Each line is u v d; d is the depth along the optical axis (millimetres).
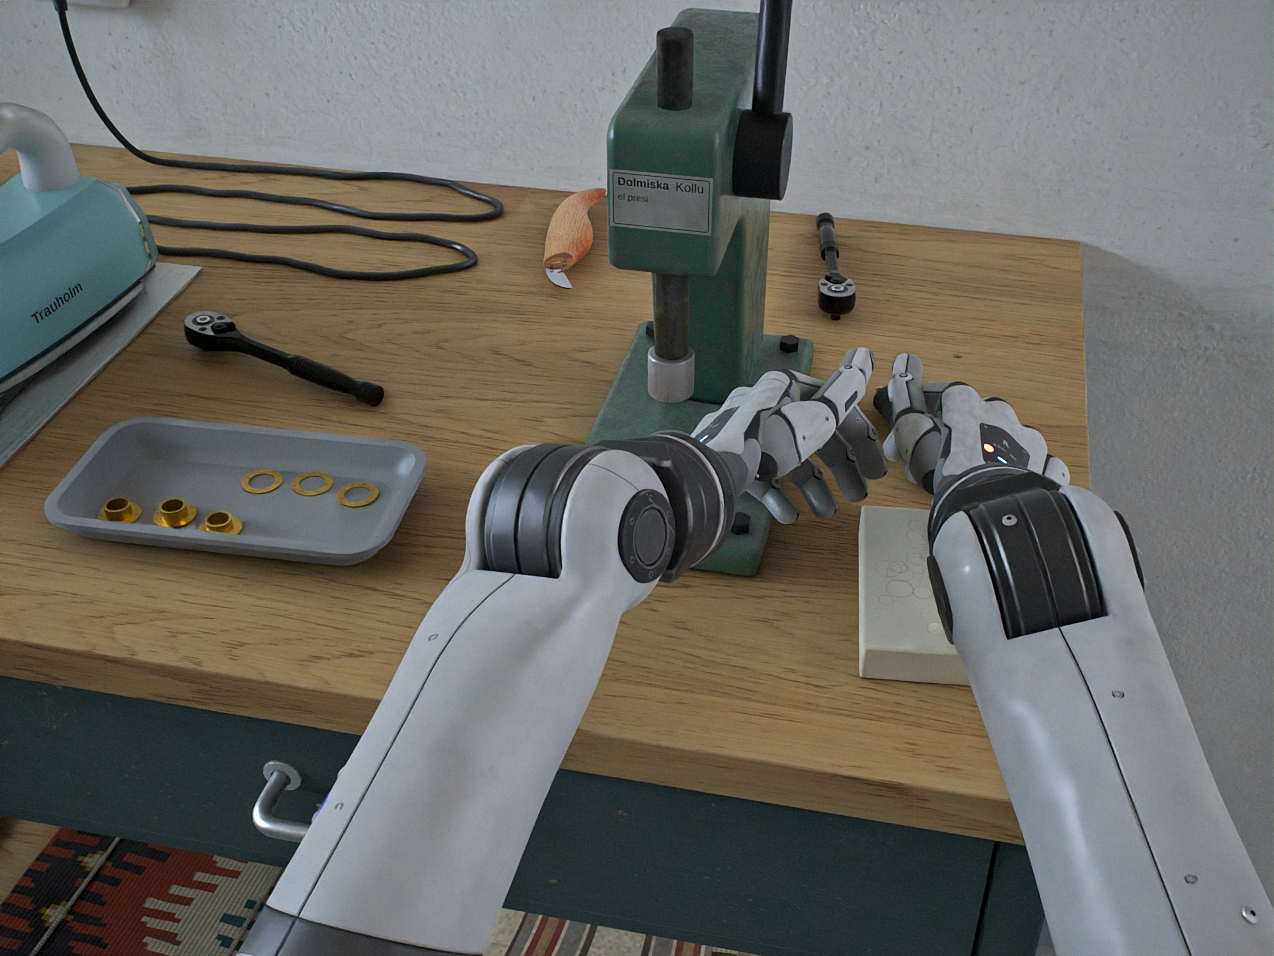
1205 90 1059
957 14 1066
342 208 1170
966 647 565
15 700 802
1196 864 476
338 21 1172
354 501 850
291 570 805
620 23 1123
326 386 948
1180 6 1030
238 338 973
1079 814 497
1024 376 976
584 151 1191
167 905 1361
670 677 737
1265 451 1217
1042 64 1073
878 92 1111
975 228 1158
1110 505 1279
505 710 513
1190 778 500
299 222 1160
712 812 735
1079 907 485
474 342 1008
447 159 1222
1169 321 1168
